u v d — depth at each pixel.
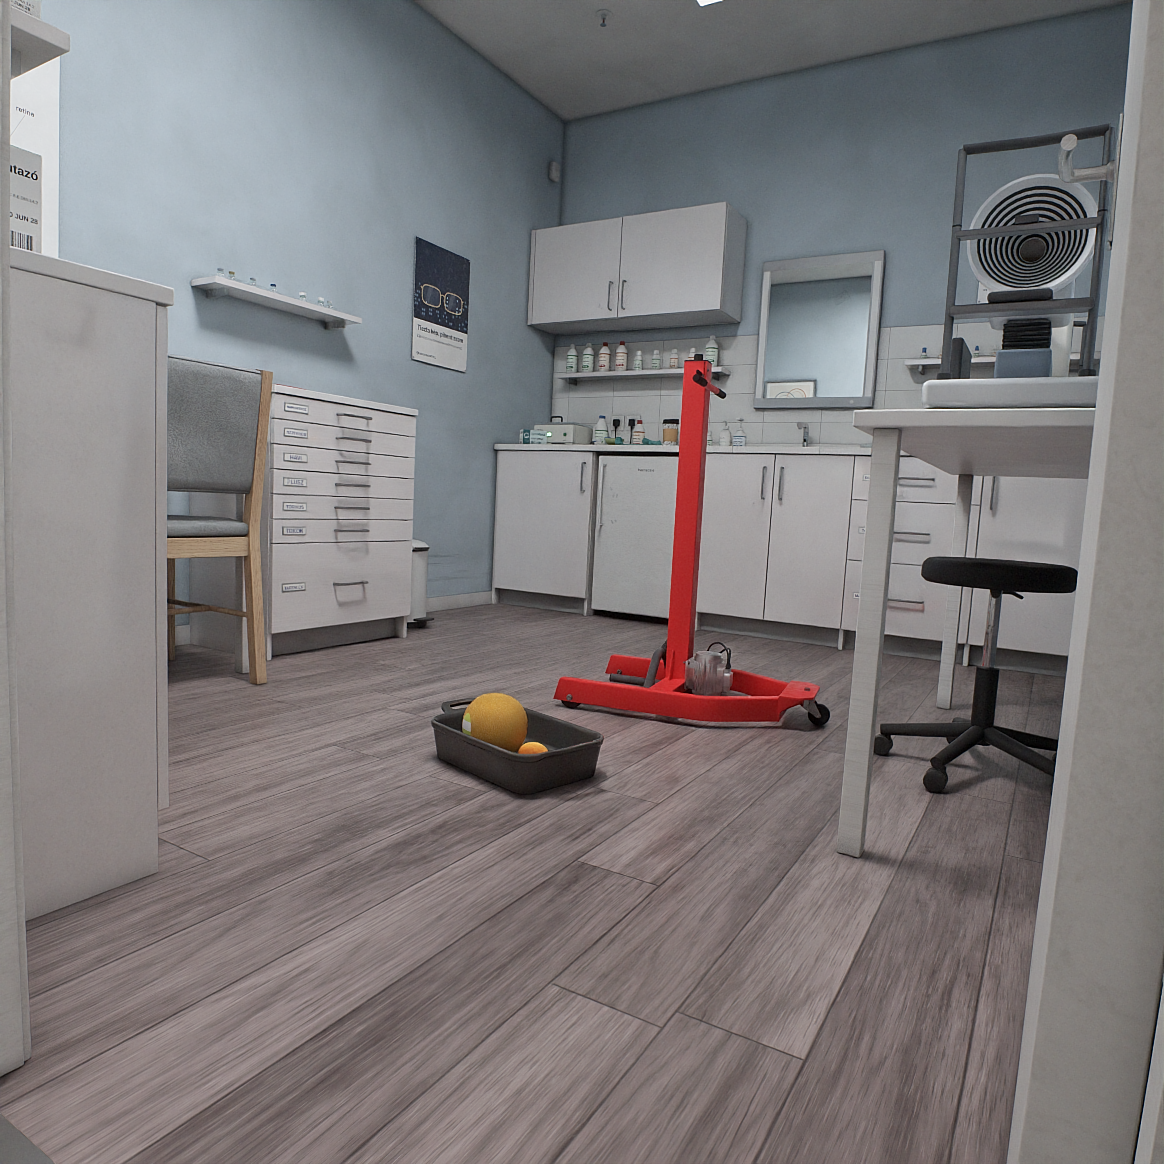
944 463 2.041
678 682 2.325
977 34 3.580
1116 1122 0.314
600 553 4.138
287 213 3.130
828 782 1.775
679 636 2.358
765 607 3.696
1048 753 2.081
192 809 1.446
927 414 1.266
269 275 3.090
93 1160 0.679
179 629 2.905
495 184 4.199
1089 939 0.316
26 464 0.996
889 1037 0.905
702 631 3.885
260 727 1.966
